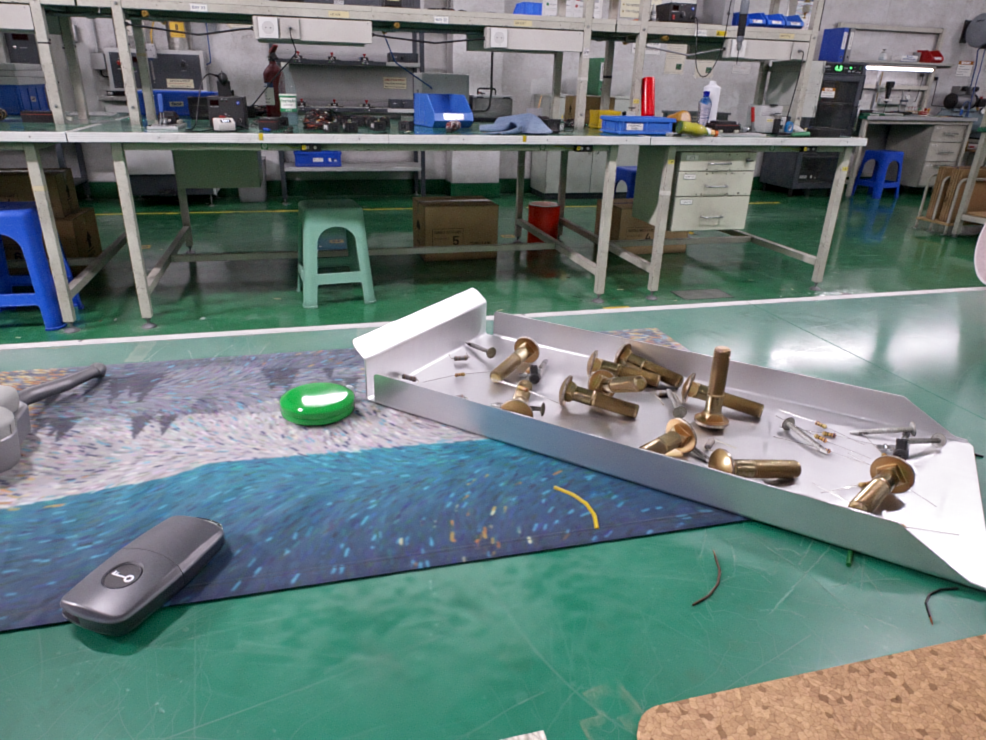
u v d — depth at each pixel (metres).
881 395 0.465
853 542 0.338
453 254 4.136
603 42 6.398
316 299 3.215
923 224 5.713
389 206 5.846
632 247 4.394
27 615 0.287
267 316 3.098
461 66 5.910
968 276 4.117
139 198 5.837
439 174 6.488
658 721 0.245
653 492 0.386
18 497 0.366
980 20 7.071
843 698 0.256
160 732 0.239
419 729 0.243
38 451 0.410
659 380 0.511
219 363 0.542
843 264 4.318
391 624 0.290
